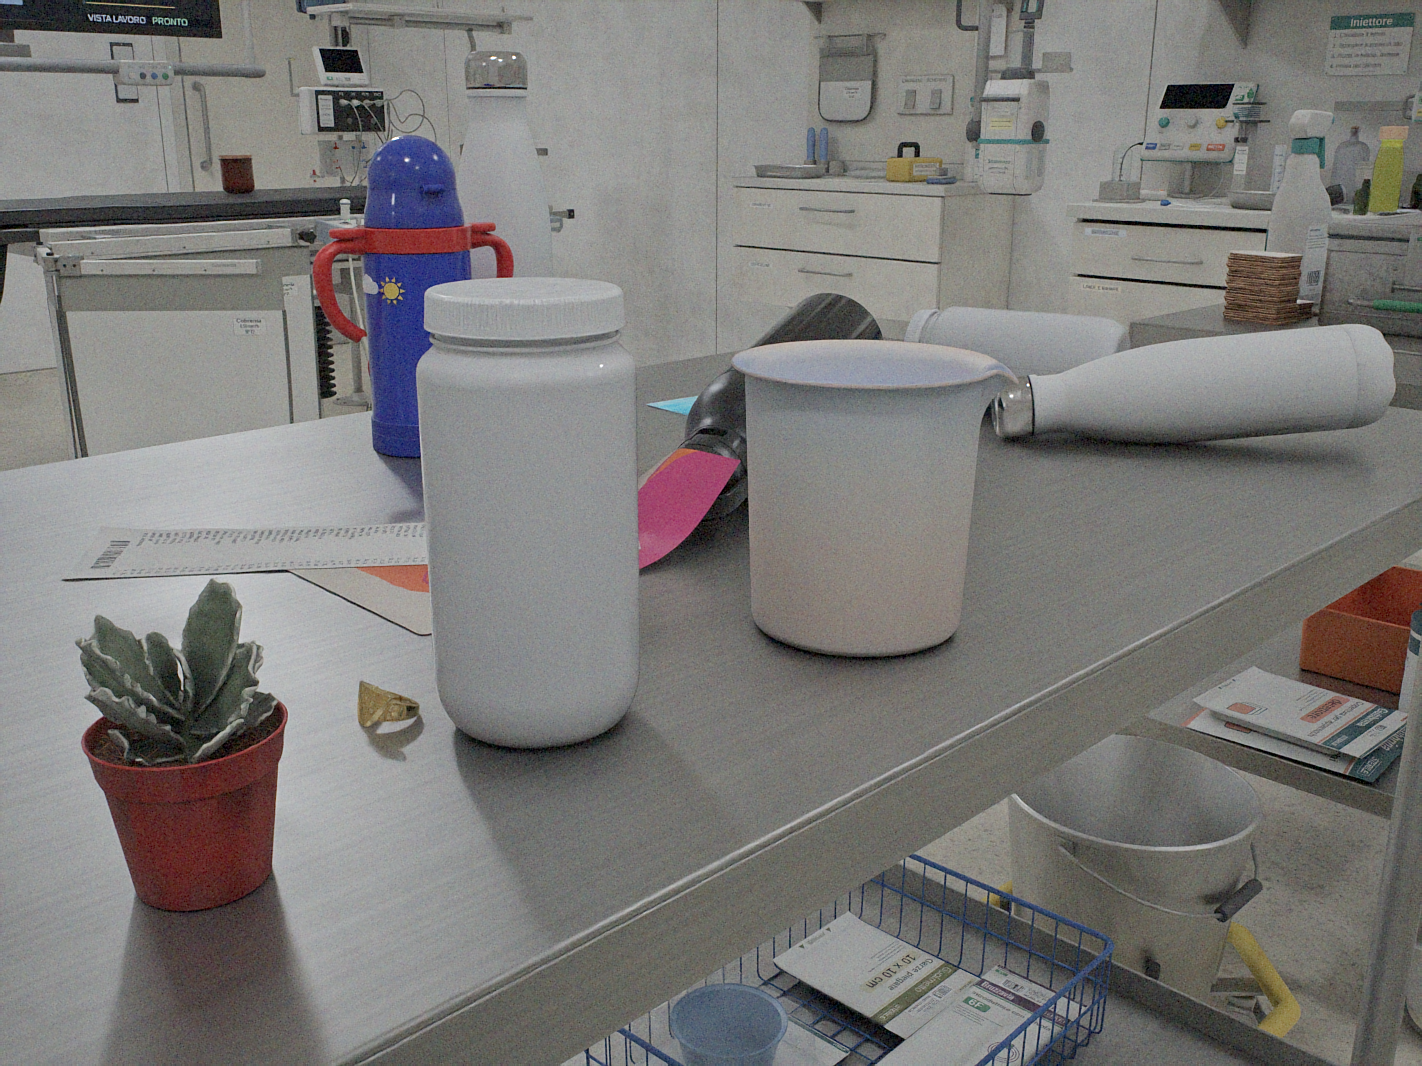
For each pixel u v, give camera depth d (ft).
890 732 1.625
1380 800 5.610
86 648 1.163
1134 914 4.995
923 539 1.794
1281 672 7.064
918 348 1.995
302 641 1.903
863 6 15.228
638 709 1.687
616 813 1.434
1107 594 2.098
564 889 1.293
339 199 13.869
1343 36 11.829
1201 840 5.598
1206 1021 4.154
